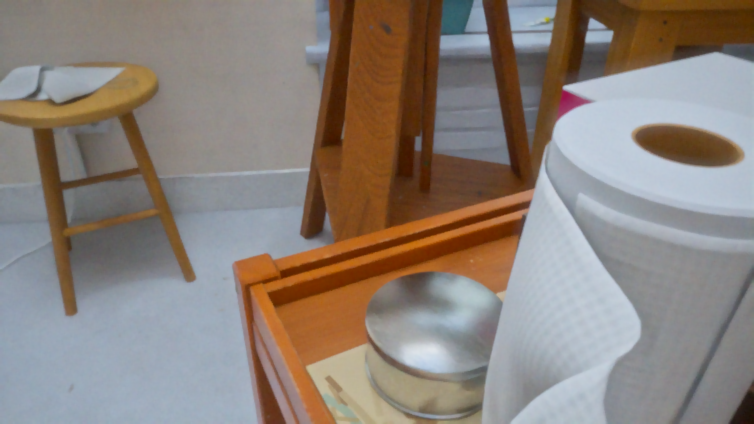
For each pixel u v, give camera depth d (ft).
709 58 1.713
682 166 0.738
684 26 3.333
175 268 4.534
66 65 4.116
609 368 0.629
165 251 4.726
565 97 1.498
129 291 4.294
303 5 4.423
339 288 1.699
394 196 3.590
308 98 4.835
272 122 4.912
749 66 1.651
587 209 0.739
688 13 3.293
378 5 2.656
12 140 4.718
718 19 3.328
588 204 0.735
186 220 5.124
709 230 0.665
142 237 4.895
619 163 0.744
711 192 0.681
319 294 1.675
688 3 3.155
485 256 1.837
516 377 0.829
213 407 3.403
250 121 4.883
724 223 0.656
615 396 0.816
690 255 0.680
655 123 0.857
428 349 1.263
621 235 0.711
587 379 0.637
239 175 5.088
